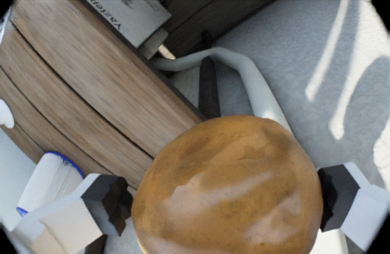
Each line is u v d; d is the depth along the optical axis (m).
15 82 0.210
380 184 0.119
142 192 0.053
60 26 0.167
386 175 0.117
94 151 0.286
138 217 0.051
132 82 0.213
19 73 0.201
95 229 0.058
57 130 0.267
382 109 0.158
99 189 0.059
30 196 0.214
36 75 0.205
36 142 0.290
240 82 0.467
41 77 0.208
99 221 0.057
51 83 0.214
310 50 0.346
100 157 0.293
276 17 0.584
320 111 0.247
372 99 0.178
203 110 0.351
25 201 0.205
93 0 0.300
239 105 0.409
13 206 0.256
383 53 0.183
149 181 0.052
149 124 0.247
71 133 0.266
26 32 0.164
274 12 0.630
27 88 0.218
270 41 0.498
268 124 0.052
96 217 0.057
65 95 0.225
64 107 0.237
